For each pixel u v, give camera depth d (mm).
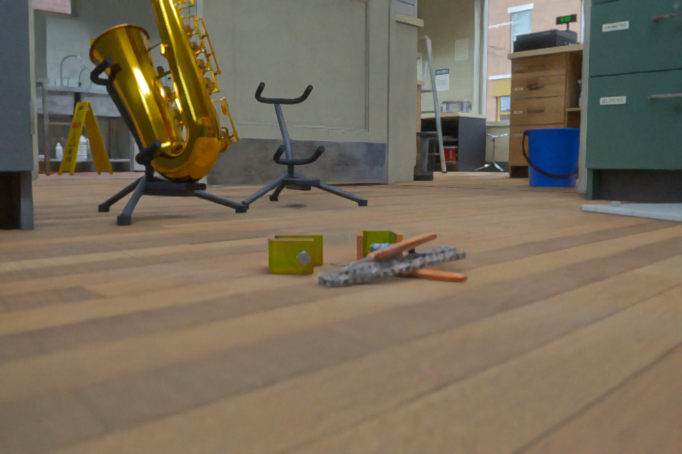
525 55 4371
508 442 219
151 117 1092
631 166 1614
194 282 514
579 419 238
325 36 2535
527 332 364
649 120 1569
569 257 659
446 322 387
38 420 232
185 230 907
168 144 1088
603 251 705
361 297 460
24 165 870
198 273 556
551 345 337
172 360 310
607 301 446
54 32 6497
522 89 4442
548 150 2705
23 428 226
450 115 7375
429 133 3511
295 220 1074
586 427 231
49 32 6461
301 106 2477
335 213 1226
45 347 328
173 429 229
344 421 238
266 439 222
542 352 325
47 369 293
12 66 847
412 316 403
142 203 1507
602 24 1640
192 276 541
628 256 667
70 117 6551
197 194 1189
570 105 4254
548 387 273
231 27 2200
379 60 2755
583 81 2123
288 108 2432
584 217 1163
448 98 8220
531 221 1077
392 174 2952
